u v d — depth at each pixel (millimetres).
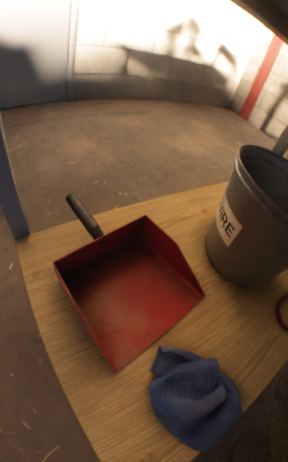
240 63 2037
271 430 415
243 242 382
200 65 1865
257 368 352
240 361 359
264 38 1722
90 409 261
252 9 257
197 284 433
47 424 354
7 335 465
